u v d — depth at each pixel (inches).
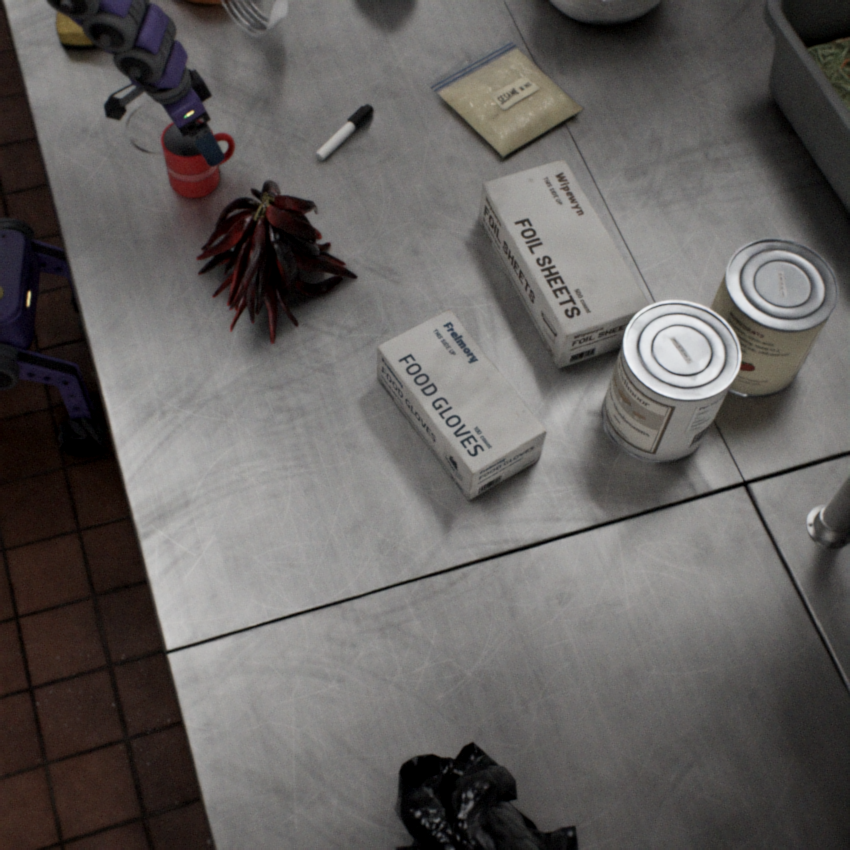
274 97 82.89
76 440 106.79
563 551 68.51
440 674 64.87
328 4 87.17
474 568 67.76
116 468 109.46
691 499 70.75
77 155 79.74
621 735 63.85
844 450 72.42
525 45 86.29
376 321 74.96
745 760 63.57
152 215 77.81
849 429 73.11
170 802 96.30
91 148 80.06
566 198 75.57
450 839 57.38
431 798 59.36
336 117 82.35
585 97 84.31
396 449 70.95
